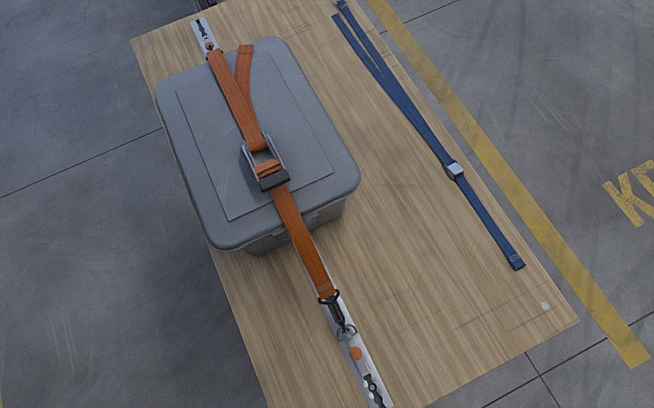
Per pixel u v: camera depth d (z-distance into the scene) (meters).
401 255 0.977
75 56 2.322
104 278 1.828
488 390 1.570
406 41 2.215
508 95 2.050
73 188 2.007
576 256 1.737
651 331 1.612
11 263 1.882
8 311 1.800
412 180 1.047
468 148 1.955
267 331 0.932
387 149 1.085
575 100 2.016
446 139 1.085
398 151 1.080
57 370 1.695
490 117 2.010
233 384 1.634
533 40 2.166
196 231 1.884
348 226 1.012
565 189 1.850
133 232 1.902
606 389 1.548
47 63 2.316
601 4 2.227
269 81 0.903
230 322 1.724
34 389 1.673
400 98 1.139
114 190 1.989
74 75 2.271
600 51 2.114
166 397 1.631
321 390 0.880
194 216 1.912
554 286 0.930
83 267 1.854
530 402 1.547
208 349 1.689
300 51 1.224
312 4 1.291
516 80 2.080
